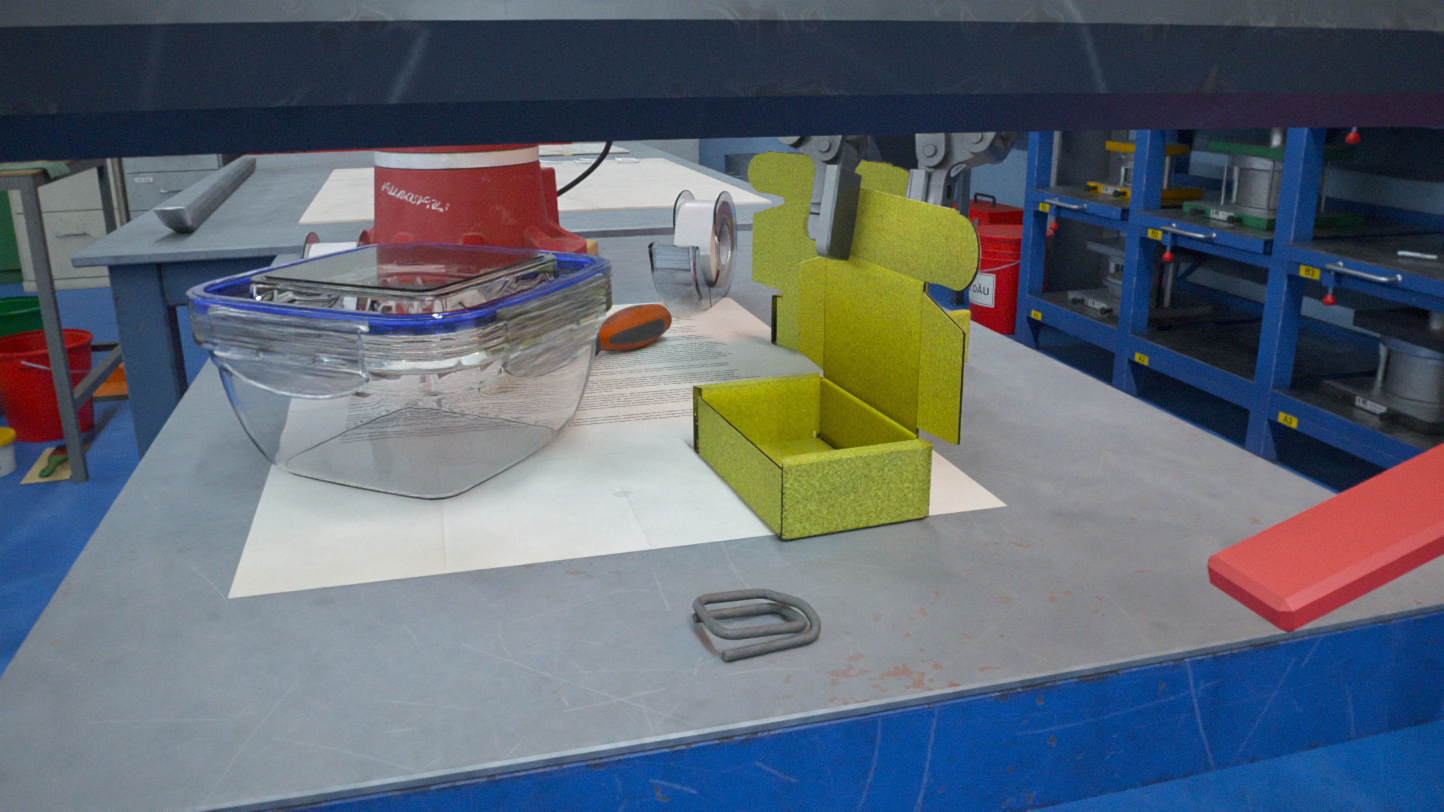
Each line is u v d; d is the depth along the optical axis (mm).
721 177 1663
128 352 1109
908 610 365
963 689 320
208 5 94
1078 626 353
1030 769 336
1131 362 3222
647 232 1192
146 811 266
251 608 367
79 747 291
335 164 1933
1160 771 352
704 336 721
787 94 111
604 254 1023
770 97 111
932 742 323
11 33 90
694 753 302
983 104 119
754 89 110
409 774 282
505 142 111
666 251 753
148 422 1133
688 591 379
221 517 441
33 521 2417
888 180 589
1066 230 4215
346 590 380
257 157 2100
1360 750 1587
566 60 104
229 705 312
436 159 851
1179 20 118
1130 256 3154
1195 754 354
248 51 96
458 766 285
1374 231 2709
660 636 349
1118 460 498
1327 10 123
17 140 97
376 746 293
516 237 889
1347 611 360
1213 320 3340
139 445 1137
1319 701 362
